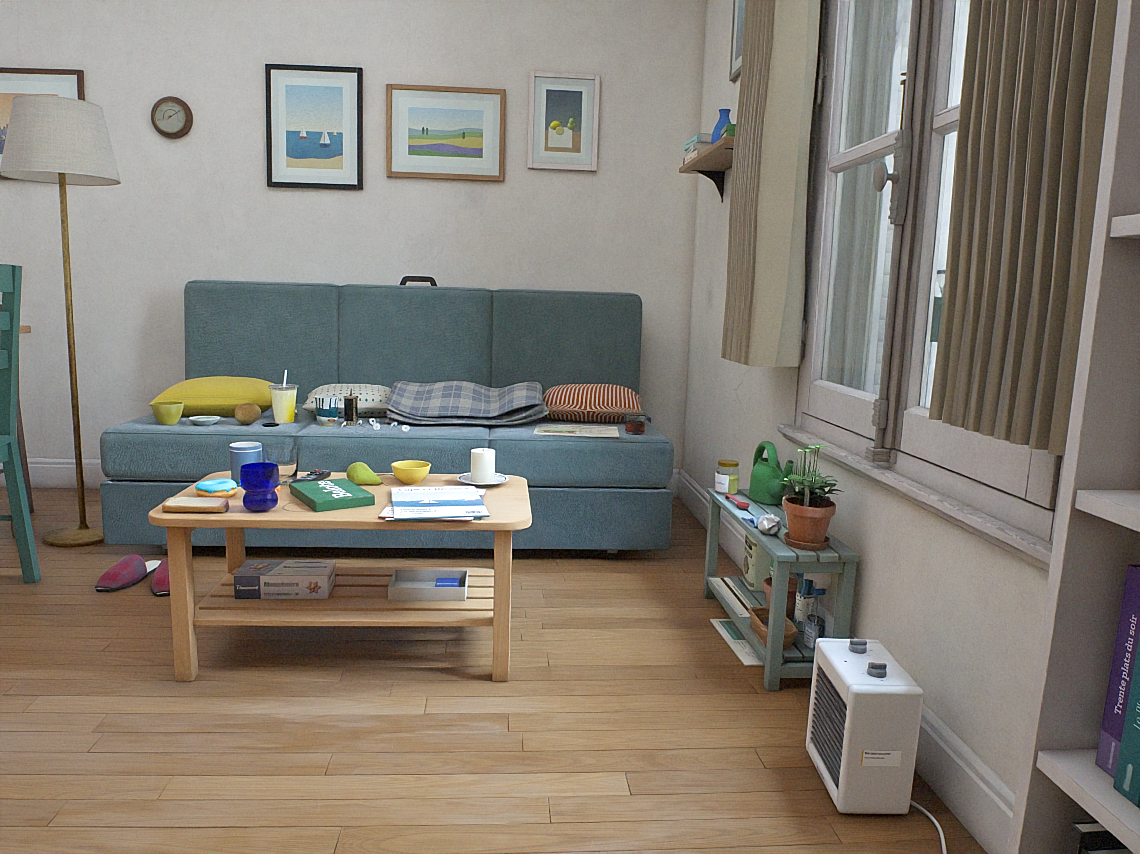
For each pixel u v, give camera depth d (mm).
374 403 2919
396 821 1376
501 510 1896
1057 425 964
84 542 2753
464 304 3330
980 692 1393
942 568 1527
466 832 1354
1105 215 793
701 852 1322
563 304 3363
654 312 3615
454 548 2881
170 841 1298
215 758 1539
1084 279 935
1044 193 988
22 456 3056
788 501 1924
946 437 1517
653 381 3665
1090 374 815
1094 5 922
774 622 1860
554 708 1780
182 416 2848
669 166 3515
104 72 3272
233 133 3352
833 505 1858
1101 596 858
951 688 1484
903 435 1682
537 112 3422
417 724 1694
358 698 1793
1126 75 768
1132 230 762
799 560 1829
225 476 2140
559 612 2327
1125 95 771
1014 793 1285
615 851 1319
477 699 1809
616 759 1589
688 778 1531
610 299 3380
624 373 3411
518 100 3421
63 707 1697
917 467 1636
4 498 3318
